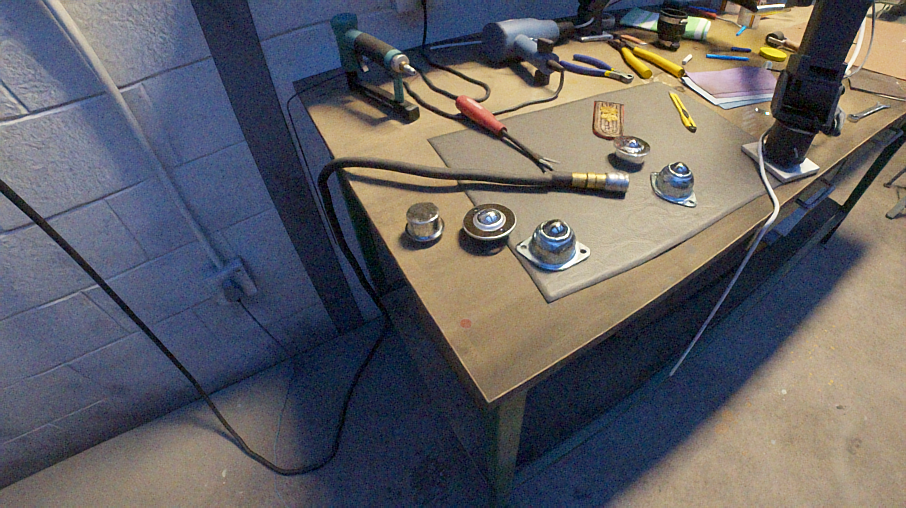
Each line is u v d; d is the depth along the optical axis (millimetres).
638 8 1073
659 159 542
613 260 415
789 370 1204
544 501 1002
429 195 504
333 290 1260
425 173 497
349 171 550
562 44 885
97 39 574
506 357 344
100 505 969
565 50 855
